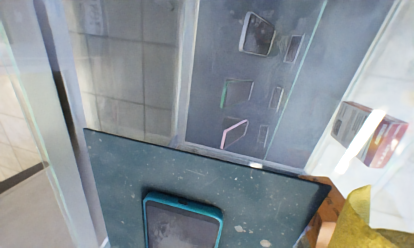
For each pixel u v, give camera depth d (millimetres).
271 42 456
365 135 216
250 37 352
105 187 160
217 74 526
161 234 152
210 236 138
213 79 535
